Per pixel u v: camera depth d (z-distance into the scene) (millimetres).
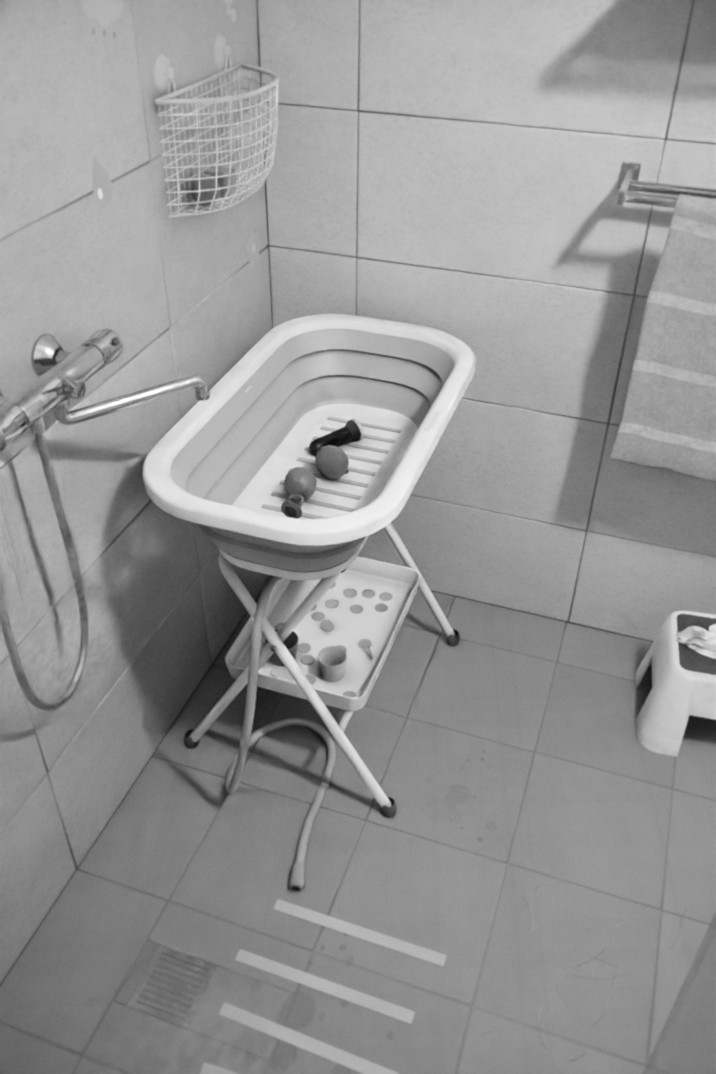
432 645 2366
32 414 1256
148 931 1744
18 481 1405
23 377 1364
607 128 1728
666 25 1603
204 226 1794
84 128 1379
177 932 1743
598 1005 1641
